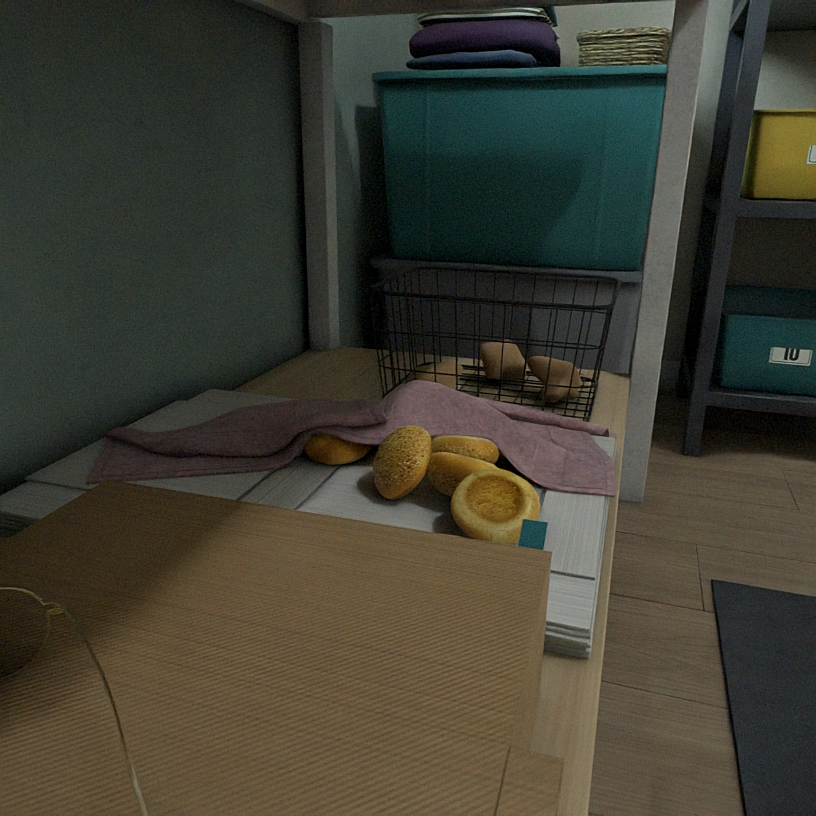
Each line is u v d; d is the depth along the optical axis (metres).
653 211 1.066
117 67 0.799
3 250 0.683
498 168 1.359
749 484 1.295
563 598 0.528
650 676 0.807
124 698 0.311
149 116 0.858
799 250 1.629
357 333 1.592
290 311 1.269
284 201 1.202
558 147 1.313
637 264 1.357
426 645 0.348
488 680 0.325
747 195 1.272
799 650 0.845
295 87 1.194
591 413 0.989
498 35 1.298
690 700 0.772
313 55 1.152
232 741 0.289
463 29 1.307
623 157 1.287
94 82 0.769
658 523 1.150
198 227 0.978
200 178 0.970
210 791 0.266
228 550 0.430
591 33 1.279
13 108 0.676
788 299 1.622
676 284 1.735
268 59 1.102
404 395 0.772
